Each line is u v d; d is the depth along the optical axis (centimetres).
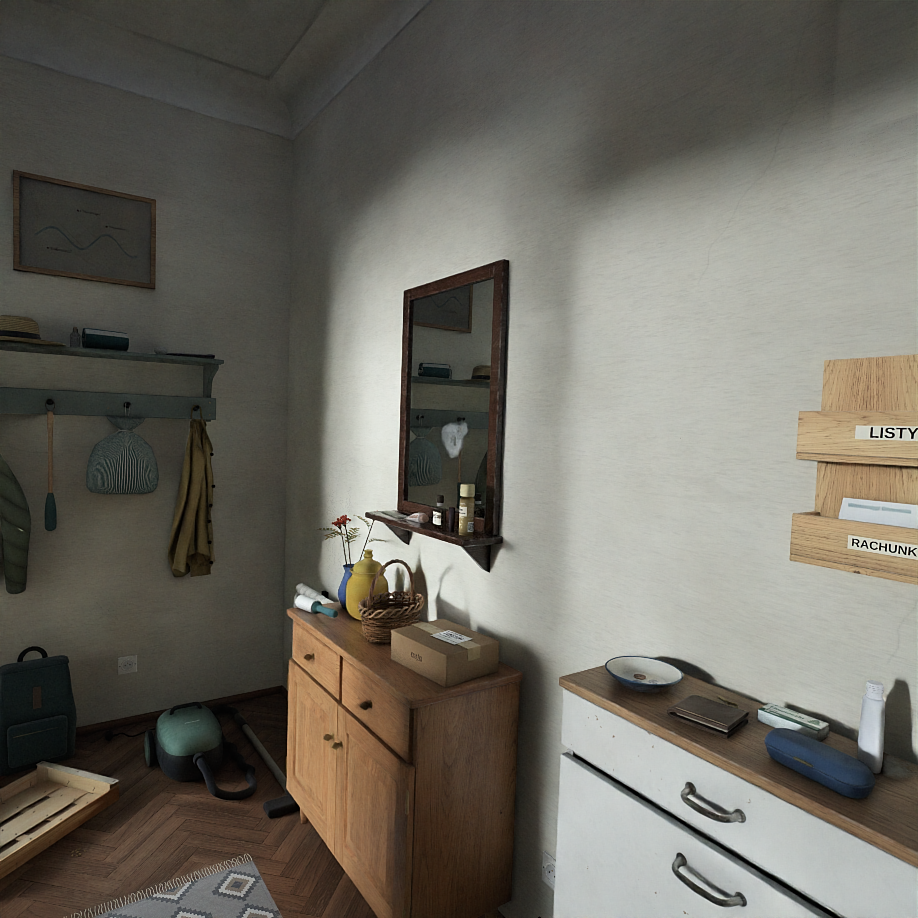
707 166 135.0
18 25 267.0
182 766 256.4
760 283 125.4
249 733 300.8
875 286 108.5
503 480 192.5
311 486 319.8
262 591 346.6
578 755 132.5
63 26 272.1
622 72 153.9
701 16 136.0
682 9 139.9
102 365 296.4
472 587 205.9
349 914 196.2
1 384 275.2
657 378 145.8
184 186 311.3
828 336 114.9
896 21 105.7
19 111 272.5
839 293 113.3
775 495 123.1
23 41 270.4
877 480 107.6
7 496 259.0
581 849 128.8
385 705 174.4
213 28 273.9
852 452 103.7
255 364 336.5
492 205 196.5
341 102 288.5
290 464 344.6
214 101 315.1
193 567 316.7
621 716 119.4
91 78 285.9
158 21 270.3
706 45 135.0
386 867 174.0
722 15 131.9
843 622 112.9
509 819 184.2
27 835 226.9
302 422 329.7
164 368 311.6
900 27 105.2
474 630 205.1
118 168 294.9
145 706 316.7
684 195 139.7
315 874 213.0
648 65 147.5
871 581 109.2
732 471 130.5
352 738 193.0
